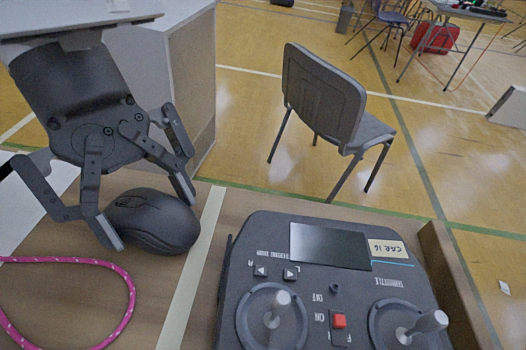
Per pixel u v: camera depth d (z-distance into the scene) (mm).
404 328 198
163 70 1008
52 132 209
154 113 264
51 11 130
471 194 1811
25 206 278
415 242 308
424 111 2534
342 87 980
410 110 2514
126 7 152
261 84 2504
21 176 195
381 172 1852
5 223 263
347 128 1078
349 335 191
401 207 1649
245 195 325
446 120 2467
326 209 325
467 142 2253
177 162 266
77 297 226
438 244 277
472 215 1677
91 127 225
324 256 231
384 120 2332
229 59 2788
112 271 244
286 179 1692
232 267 215
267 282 208
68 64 196
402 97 2676
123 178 320
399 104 2569
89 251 254
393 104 2552
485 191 1850
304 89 1149
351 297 210
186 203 282
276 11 4178
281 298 159
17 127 1714
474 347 215
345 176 1315
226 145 1846
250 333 184
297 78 1175
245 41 3179
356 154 1244
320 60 1024
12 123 1735
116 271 242
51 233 262
